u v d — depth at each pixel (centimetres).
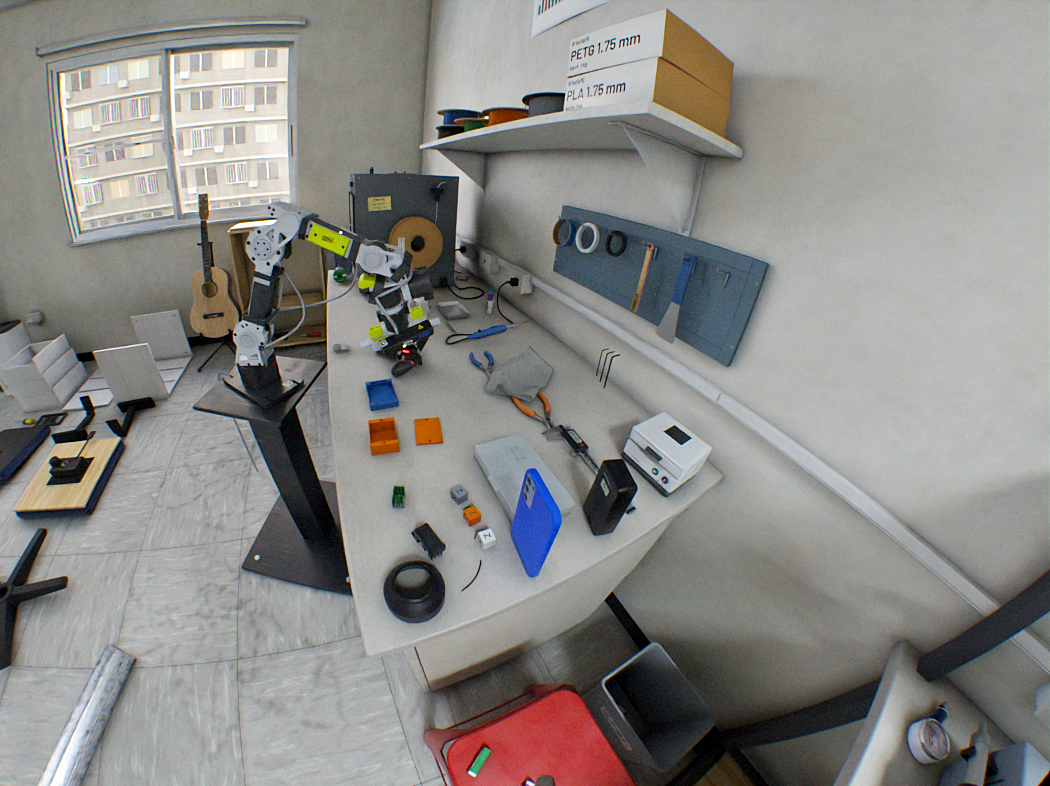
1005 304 14.7
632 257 72.0
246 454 133.8
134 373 140.5
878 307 30.1
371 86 189.1
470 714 60.8
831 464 36.9
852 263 32.8
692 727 42.8
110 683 39.2
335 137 196.2
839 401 36.2
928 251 22.8
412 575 38.2
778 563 43.6
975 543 15.5
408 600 31.8
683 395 65.1
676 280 62.1
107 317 168.6
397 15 170.4
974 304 18.2
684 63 34.7
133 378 141.1
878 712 14.0
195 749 36.0
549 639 80.1
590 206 83.9
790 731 28.0
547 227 103.1
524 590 37.5
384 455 57.3
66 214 128.0
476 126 98.2
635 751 40.5
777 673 38.3
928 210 21.8
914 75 18.1
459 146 110.9
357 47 172.2
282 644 69.4
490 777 28.5
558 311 104.2
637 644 77.7
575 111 45.7
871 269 30.4
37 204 113.0
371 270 65.9
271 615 76.3
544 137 70.2
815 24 26.7
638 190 68.6
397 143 215.7
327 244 61.7
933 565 19.4
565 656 76.4
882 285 29.2
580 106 48.3
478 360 90.4
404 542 42.6
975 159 14.9
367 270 66.4
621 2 57.0
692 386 61.3
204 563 84.4
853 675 25.2
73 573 59.9
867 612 26.9
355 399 70.6
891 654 20.2
